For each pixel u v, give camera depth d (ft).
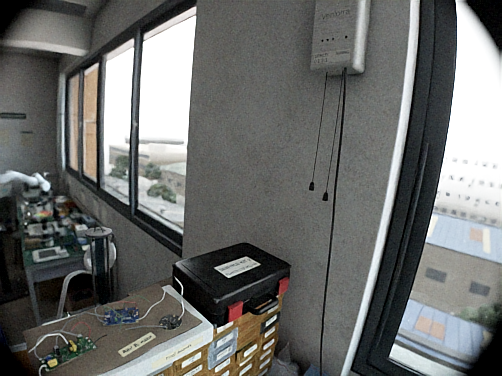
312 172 2.486
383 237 2.248
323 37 2.027
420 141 2.108
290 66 2.559
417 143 2.127
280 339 2.940
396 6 1.801
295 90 2.544
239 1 2.969
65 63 12.559
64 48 8.443
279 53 2.637
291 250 2.736
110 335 1.414
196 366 1.882
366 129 2.094
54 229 6.797
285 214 2.755
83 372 1.128
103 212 8.621
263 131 2.879
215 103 3.427
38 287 8.276
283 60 2.611
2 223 12.999
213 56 3.384
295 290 2.738
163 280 3.316
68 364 1.152
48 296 8.381
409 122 2.150
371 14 1.948
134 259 6.912
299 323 2.730
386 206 2.086
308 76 2.428
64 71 11.770
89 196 9.896
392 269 2.352
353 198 2.222
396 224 2.306
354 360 2.657
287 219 2.741
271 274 2.145
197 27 3.589
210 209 3.691
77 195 11.584
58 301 8.347
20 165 13.886
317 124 2.408
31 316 7.318
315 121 2.420
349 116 2.186
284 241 2.793
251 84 2.949
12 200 12.750
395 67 1.879
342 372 2.402
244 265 2.249
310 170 2.500
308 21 2.362
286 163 2.693
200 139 3.728
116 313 1.597
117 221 7.644
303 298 2.672
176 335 1.503
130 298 1.681
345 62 1.924
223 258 2.347
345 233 2.297
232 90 3.178
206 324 1.639
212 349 1.885
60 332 1.270
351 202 2.237
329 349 2.482
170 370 1.609
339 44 1.940
